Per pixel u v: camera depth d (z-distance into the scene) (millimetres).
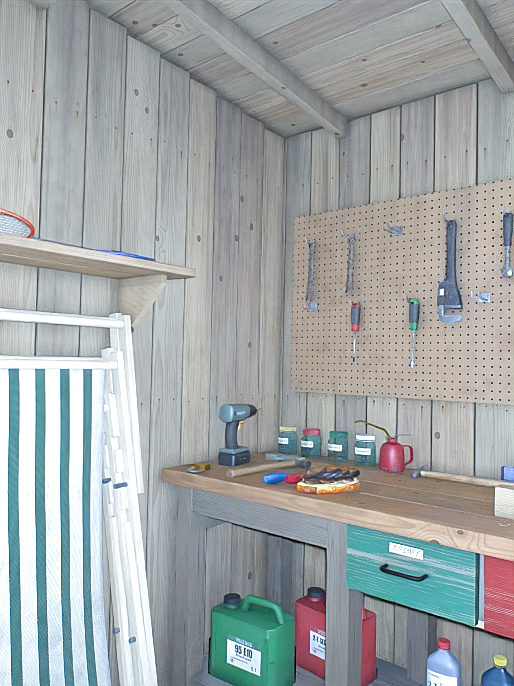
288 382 2363
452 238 1890
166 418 1927
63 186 1643
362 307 2129
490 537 1226
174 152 1961
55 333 1621
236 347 2195
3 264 1509
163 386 1918
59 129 1634
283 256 2406
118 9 1739
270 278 2349
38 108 1586
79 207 1682
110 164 1764
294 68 1946
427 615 1844
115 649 1767
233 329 2179
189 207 2012
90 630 1539
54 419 1512
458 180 1939
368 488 1659
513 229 1796
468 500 1537
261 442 2299
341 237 2200
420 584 1343
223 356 2137
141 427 1847
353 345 2147
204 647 2055
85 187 1698
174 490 1951
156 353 1896
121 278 1760
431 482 1763
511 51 1754
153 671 1543
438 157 1988
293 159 2393
